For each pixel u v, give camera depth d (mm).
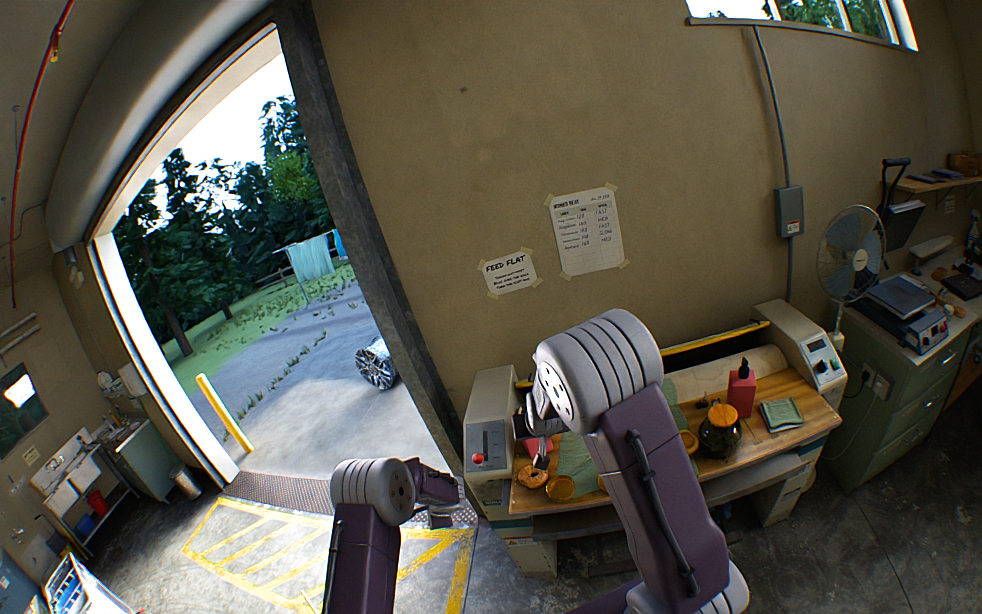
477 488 976
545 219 1163
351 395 3566
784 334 890
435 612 1214
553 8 851
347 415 3193
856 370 906
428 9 890
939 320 500
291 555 1639
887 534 544
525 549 1128
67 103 622
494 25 901
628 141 1014
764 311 1035
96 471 1804
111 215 1450
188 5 550
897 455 726
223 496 2276
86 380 2263
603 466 259
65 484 1292
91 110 667
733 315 1207
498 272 1261
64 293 1962
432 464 2275
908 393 595
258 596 1301
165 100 922
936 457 564
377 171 1156
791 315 942
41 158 698
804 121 834
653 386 243
